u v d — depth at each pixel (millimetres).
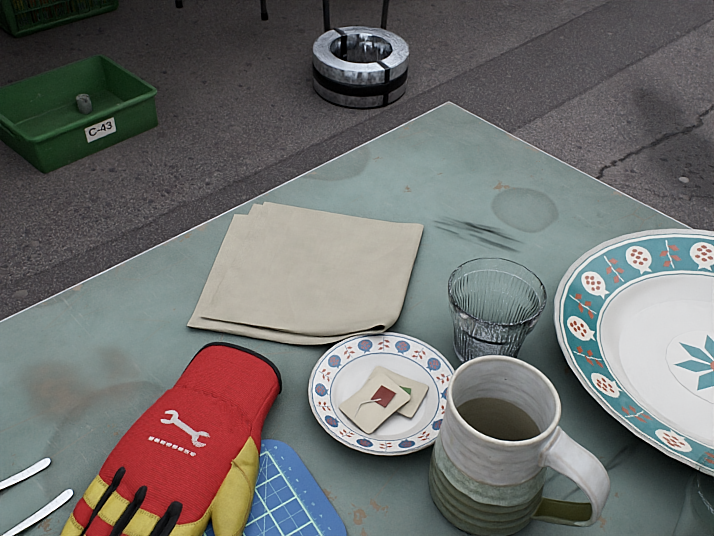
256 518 644
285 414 723
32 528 640
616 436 717
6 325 797
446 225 931
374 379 735
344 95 2491
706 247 856
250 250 882
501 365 619
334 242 896
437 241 909
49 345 779
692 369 770
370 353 761
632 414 692
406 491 668
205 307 818
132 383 746
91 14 2905
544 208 960
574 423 725
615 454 703
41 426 709
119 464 647
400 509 656
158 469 638
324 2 2621
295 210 939
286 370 761
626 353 782
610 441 713
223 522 619
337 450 696
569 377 765
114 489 640
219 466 645
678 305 834
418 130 1082
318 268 863
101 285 841
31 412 720
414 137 1069
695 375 764
